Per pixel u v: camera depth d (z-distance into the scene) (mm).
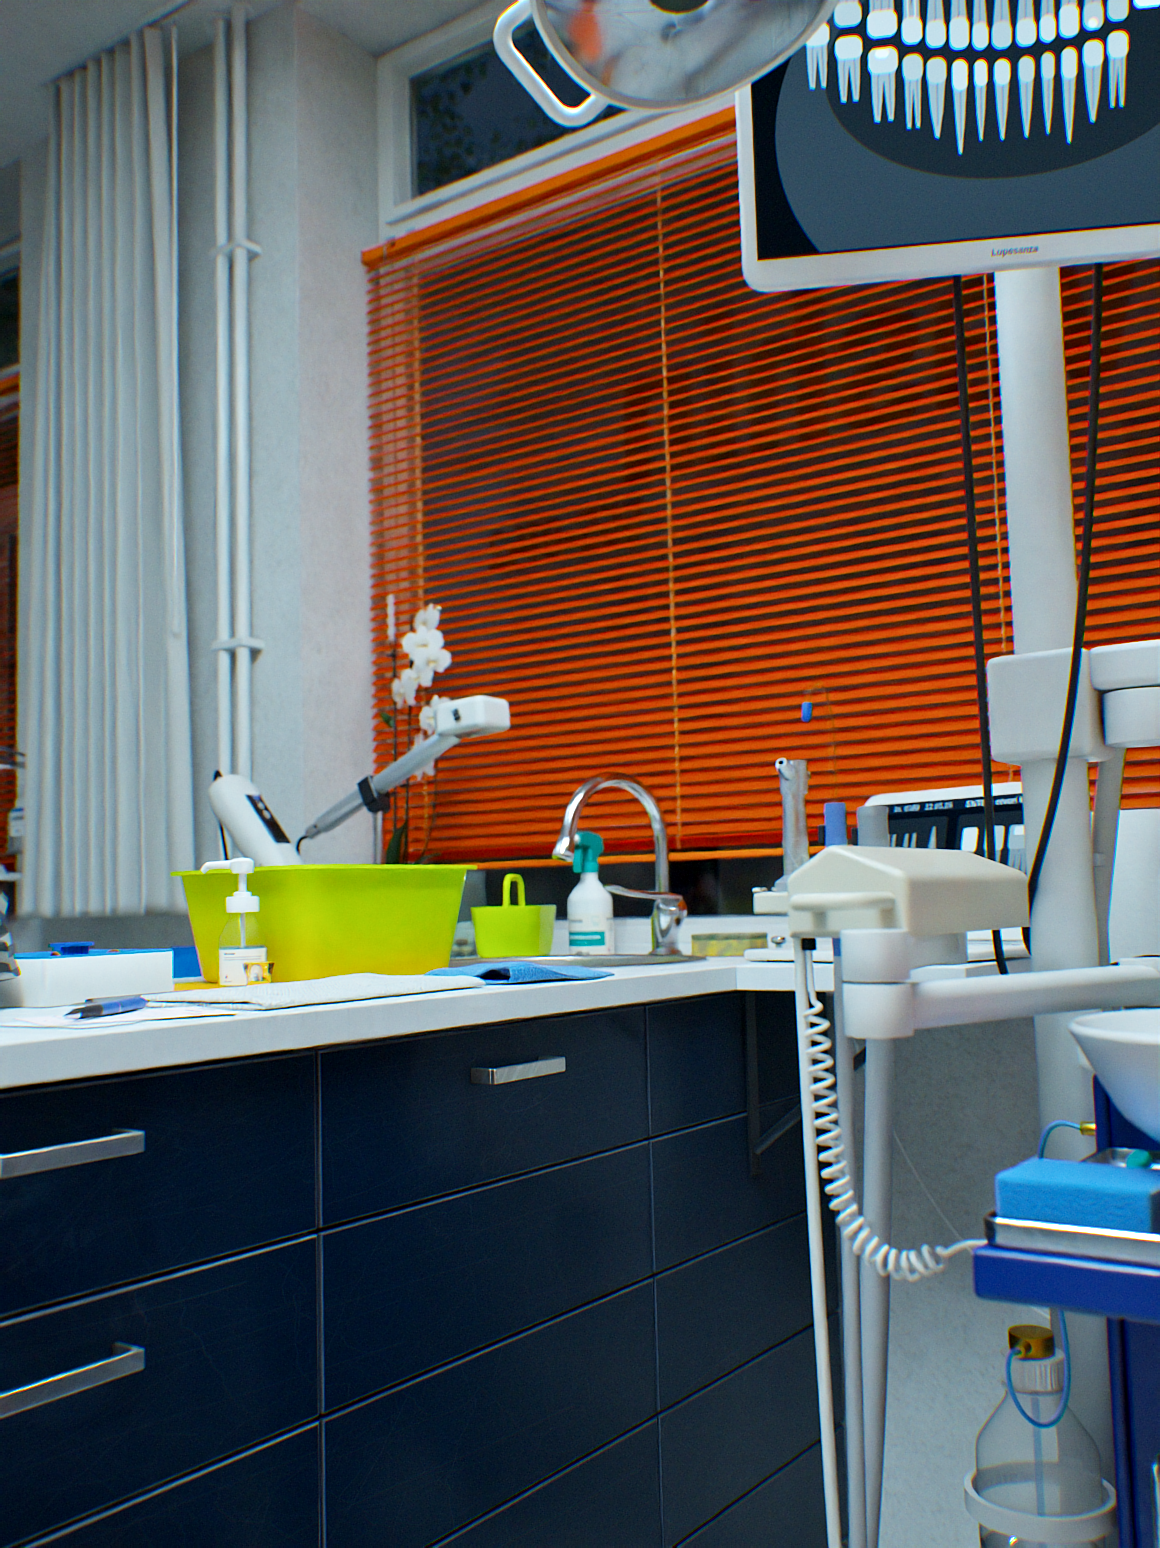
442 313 2908
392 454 2917
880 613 2310
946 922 978
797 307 2429
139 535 2769
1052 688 1167
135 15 2877
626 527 2612
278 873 1484
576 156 2679
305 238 2800
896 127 1092
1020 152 1084
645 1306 1543
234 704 2815
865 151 1099
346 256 2892
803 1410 1819
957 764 2133
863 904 903
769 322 2352
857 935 875
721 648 2480
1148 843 1794
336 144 2892
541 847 2587
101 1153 967
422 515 2907
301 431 2753
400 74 2981
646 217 2623
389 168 2947
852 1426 1054
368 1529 1185
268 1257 1118
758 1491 1712
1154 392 1993
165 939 2899
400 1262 1239
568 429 2702
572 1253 1442
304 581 2731
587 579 2540
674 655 2433
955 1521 1889
